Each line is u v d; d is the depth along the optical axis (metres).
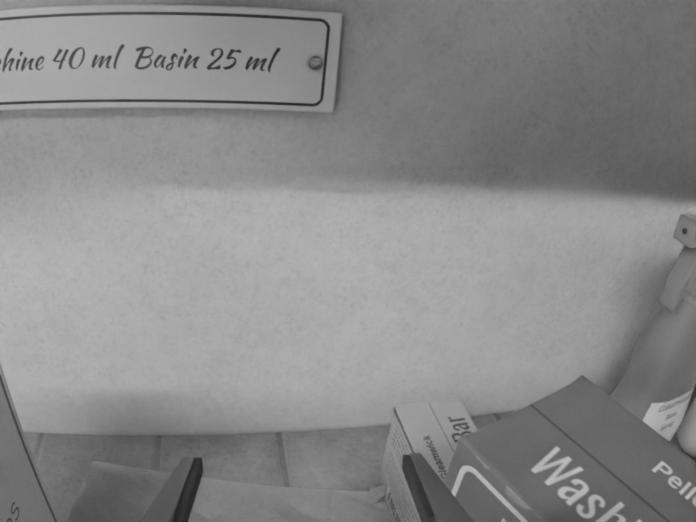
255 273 0.378
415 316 0.423
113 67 0.288
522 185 0.385
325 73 0.313
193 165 0.334
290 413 0.448
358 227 0.376
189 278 0.371
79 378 0.393
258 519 0.368
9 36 0.265
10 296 0.350
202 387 0.418
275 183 0.350
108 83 0.291
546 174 0.384
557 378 0.493
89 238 0.343
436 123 0.351
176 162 0.331
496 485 0.170
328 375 0.435
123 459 0.400
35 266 0.344
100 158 0.320
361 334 0.421
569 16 0.330
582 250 0.424
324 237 0.375
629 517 0.152
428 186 0.371
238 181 0.345
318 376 0.434
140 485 0.380
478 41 0.329
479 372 0.467
